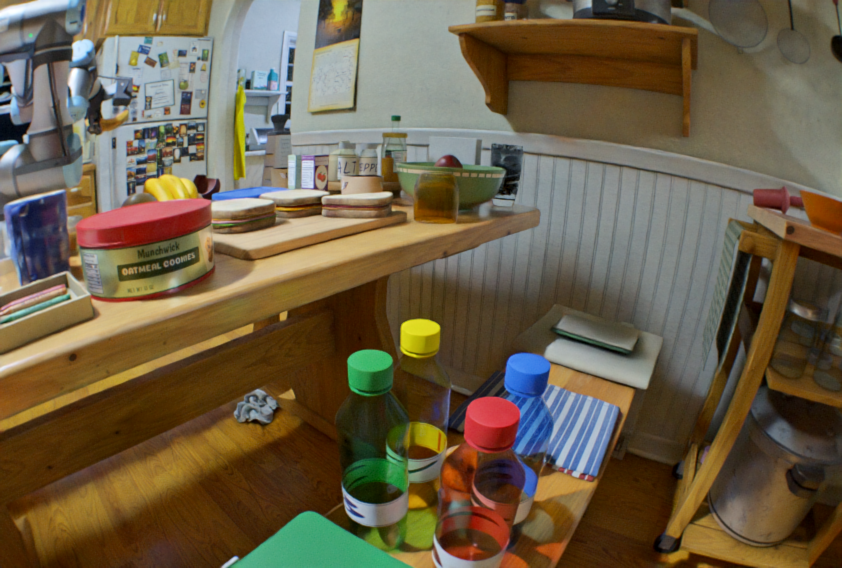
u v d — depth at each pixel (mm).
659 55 802
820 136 654
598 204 1106
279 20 3083
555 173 1158
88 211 1796
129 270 309
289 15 3146
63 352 221
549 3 998
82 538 622
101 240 289
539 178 1190
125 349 272
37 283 287
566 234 1188
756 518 604
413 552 417
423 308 1574
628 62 919
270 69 3115
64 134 381
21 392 185
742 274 692
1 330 187
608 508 976
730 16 646
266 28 3009
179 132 2099
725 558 614
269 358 921
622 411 701
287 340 959
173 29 1867
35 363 198
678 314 1038
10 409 175
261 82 3055
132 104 1759
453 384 1574
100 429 563
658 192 993
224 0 1929
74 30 326
